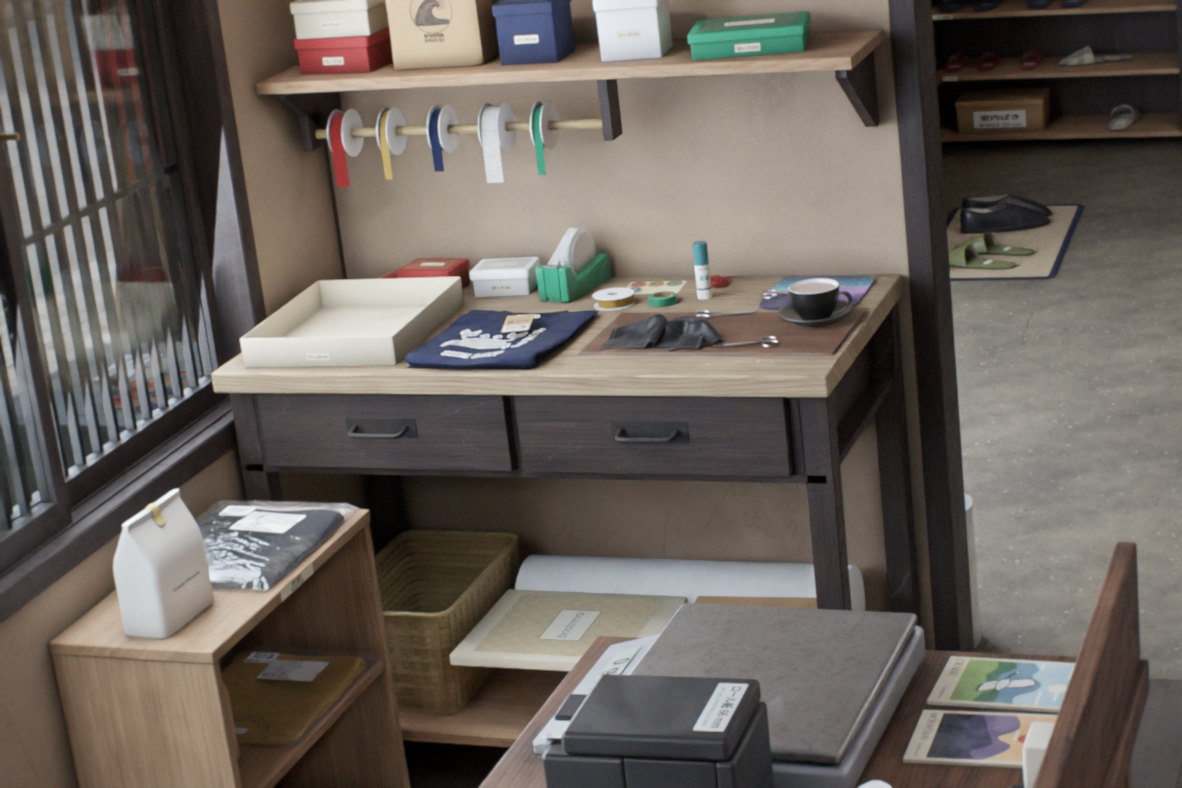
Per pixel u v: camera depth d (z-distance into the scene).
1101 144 8.036
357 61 3.949
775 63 3.653
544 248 4.152
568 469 3.682
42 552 3.409
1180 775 3.819
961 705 2.232
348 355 3.778
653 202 4.054
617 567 4.144
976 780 2.091
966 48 8.258
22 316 3.383
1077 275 6.582
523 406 3.672
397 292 4.084
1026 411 5.565
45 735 3.393
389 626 3.993
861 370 3.901
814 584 4.000
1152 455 5.200
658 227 4.066
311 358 3.799
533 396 3.660
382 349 3.757
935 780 2.100
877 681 2.181
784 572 4.039
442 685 4.007
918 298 3.945
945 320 4.006
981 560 4.753
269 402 3.827
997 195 7.260
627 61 3.778
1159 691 4.113
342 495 4.303
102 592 3.539
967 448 5.373
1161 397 5.552
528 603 4.095
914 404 4.015
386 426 3.766
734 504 4.193
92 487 3.623
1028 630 4.413
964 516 4.166
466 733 3.955
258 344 3.819
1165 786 3.790
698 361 3.606
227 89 3.886
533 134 3.927
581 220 4.110
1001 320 6.263
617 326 3.814
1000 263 6.738
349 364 3.783
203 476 3.826
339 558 3.803
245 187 3.946
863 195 3.922
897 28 3.805
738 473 3.585
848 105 3.879
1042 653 4.312
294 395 3.807
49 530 3.452
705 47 3.712
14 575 3.333
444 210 4.194
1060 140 8.156
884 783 1.970
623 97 4.008
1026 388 5.721
